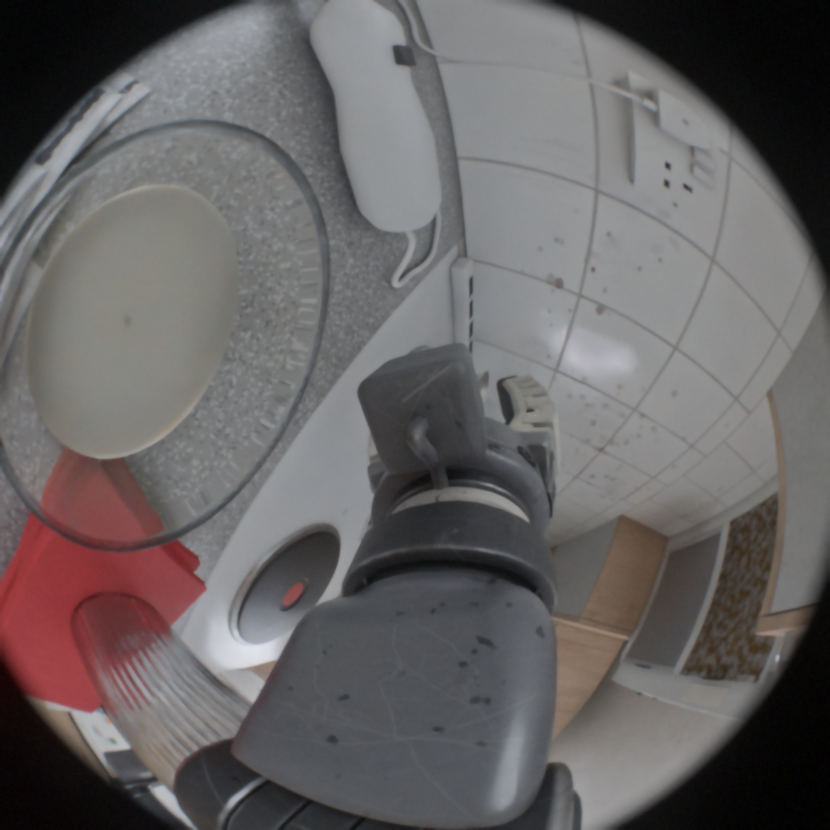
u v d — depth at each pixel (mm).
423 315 325
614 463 504
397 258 229
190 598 114
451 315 397
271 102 57
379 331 264
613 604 523
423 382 57
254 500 206
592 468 567
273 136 79
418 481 74
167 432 70
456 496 63
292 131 84
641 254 185
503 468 69
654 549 554
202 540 162
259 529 221
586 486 640
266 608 254
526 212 240
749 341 113
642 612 475
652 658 287
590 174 147
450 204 256
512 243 289
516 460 70
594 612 531
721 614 145
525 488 70
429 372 57
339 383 246
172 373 67
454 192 250
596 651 884
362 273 203
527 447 84
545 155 159
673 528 508
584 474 605
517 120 132
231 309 75
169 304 57
